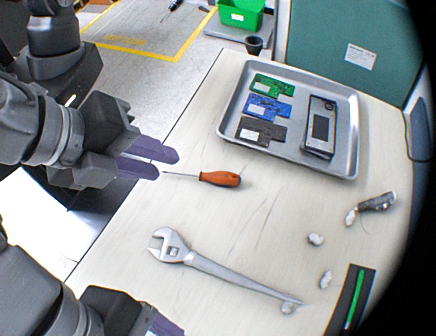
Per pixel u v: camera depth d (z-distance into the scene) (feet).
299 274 1.080
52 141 0.792
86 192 4.224
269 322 0.972
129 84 6.784
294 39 2.022
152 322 0.657
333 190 1.290
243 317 1.039
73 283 1.378
